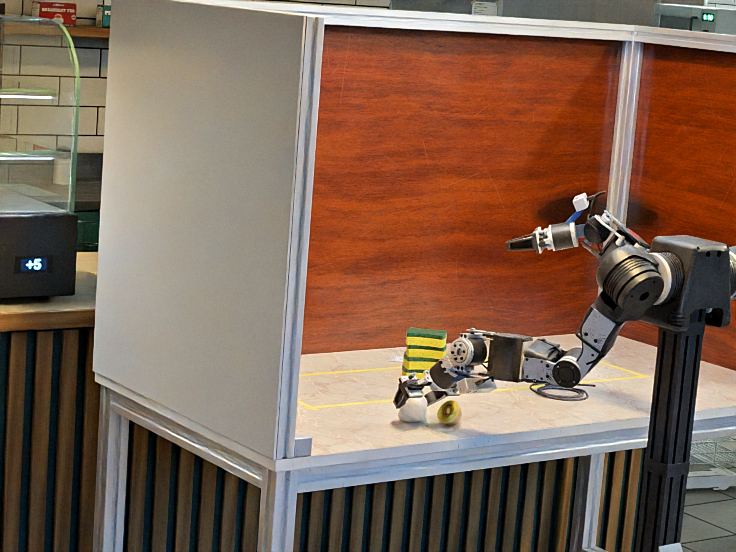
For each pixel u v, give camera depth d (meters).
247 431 3.317
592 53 4.503
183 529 4.164
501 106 4.361
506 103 4.368
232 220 3.331
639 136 4.575
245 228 3.294
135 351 3.666
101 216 3.767
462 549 4.678
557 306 4.594
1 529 3.914
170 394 3.552
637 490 4.999
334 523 4.407
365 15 4.038
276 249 3.210
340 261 4.163
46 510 3.972
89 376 3.952
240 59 3.286
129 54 3.637
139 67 3.605
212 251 3.395
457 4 11.653
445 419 3.579
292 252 3.188
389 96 4.157
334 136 4.087
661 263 3.296
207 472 4.172
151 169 3.580
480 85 4.310
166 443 4.095
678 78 4.453
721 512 5.937
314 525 4.374
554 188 4.512
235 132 3.310
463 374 3.517
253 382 3.293
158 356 3.586
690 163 4.432
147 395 3.631
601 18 12.359
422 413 3.576
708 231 4.391
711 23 9.841
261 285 3.257
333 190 4.113
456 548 4.644
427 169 4.263
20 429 3.882
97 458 3.862
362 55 4.091
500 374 3.434
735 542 5.621
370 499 4.474
